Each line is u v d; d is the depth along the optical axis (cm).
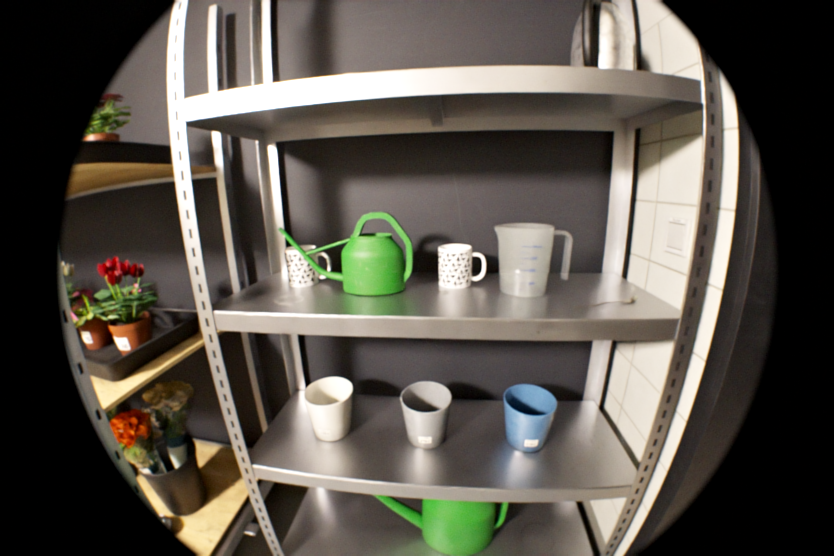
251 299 70.0
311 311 62.3
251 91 51.0
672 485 58.6
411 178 87.2
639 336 54.7
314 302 67.4
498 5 73.9
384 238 69.9
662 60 63.9
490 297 68.0
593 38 55.0
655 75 44.0
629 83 44.8
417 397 87.7
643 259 78.8
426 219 89.6
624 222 79.5
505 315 58.1
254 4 74.7
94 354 69.6
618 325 54.6
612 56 55.0
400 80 48.5
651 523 62.4
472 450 78.6
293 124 79.9
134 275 69.7
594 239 86.1
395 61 80.0
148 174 74.7
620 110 67.1
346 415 82.6
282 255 93.9
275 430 85.9
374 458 76.8
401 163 86.5
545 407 81.7
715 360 51.8
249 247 97.3
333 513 101.3
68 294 72.4
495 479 69.4
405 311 61.2
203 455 110.2
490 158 83.8
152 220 98.9
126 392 56.7
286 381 108.4
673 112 56.5
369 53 80.1
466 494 67.8
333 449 79.6
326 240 94.2
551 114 74.6
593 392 94.7
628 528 73.0
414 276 86.2
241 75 84.5
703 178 46.6
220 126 67.5
